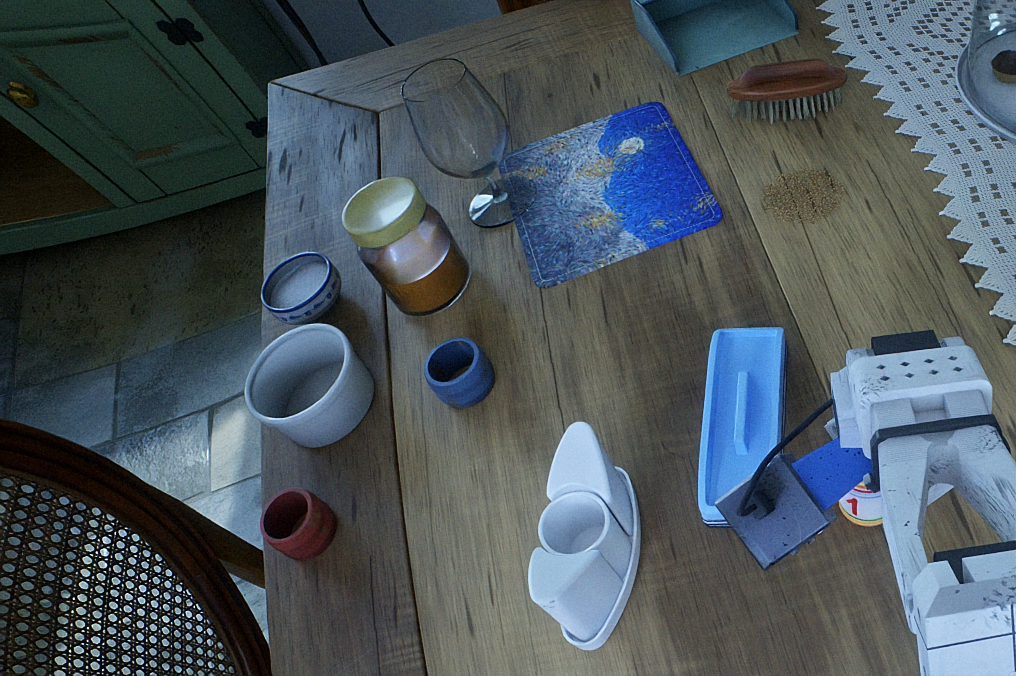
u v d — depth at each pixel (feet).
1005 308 1.968
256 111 4.783
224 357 4.955
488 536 1.723
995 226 2.073
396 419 1.833
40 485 1.831
